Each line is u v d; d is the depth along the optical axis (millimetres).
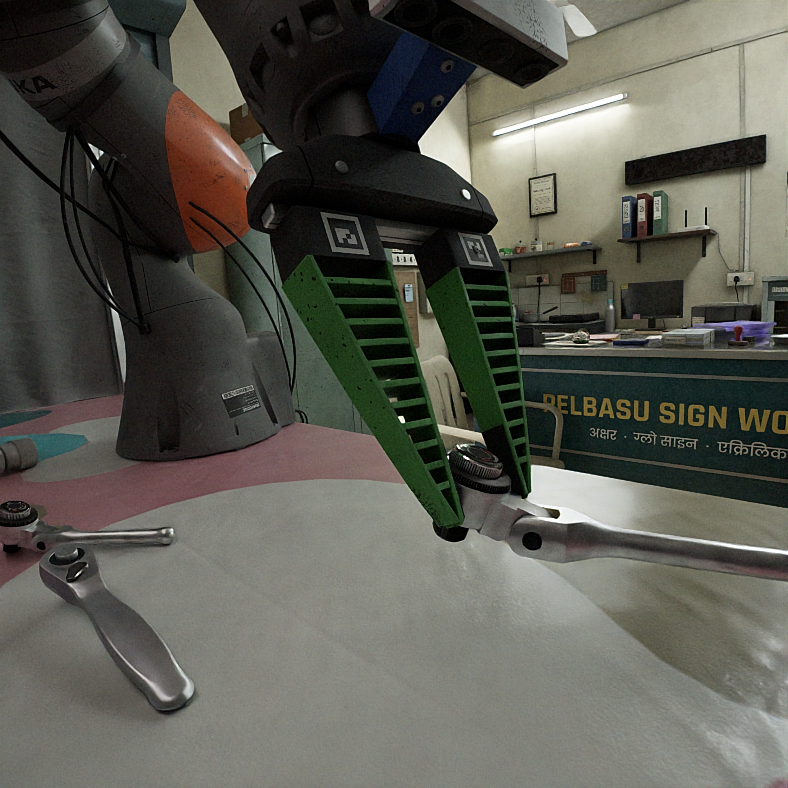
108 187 571
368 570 343
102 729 214
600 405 1849
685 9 3220
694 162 3343
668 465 1720
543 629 267
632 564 323
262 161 2423
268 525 427
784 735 184
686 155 3366
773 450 1499
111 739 208
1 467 609
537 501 438
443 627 275
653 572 311
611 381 1805
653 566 318
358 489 499
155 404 652
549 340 2270
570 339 2251
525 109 4124
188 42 2551
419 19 165
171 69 2402
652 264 3711
